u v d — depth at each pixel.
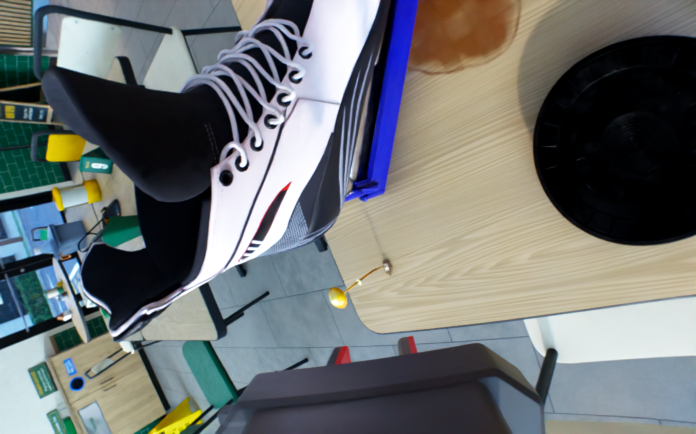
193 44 1.914
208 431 3.732
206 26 1.795
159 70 1.298
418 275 0.421
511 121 0.311
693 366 0.850
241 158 0.193
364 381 0.124
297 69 0.219
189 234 0.274
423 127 0.367
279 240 0.272
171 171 0.166
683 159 0.231
